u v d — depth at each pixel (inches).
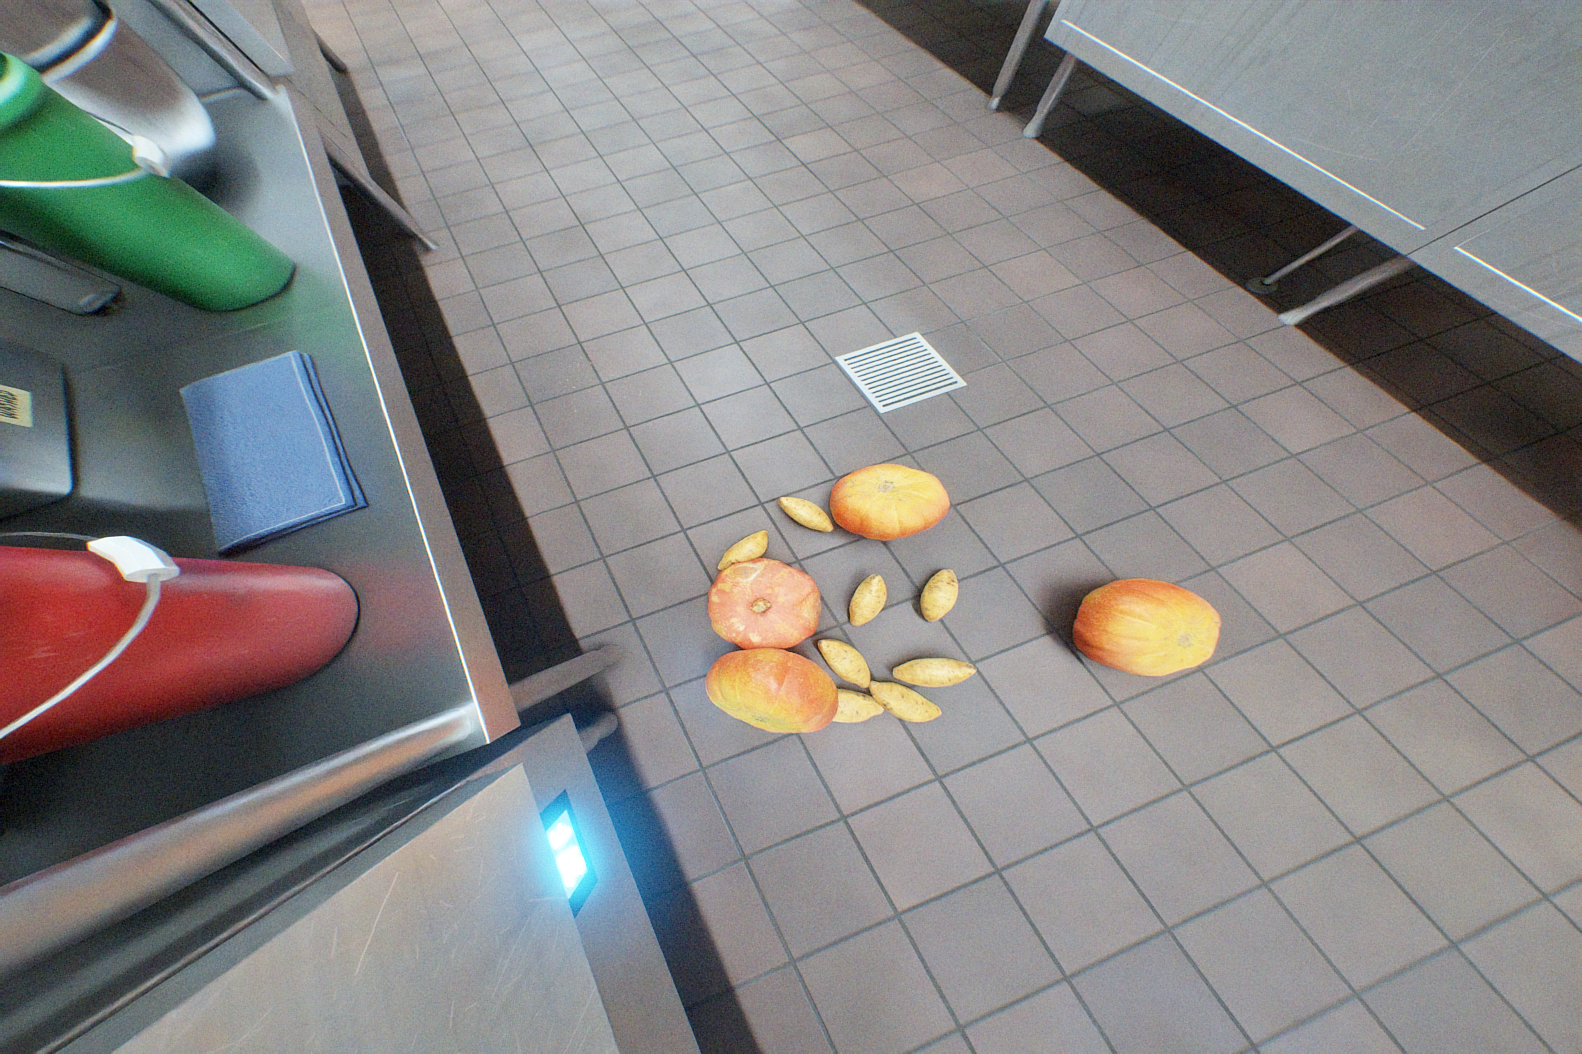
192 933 6.32
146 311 16.43
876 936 16.70
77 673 6.91
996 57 37.61
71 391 15.16
